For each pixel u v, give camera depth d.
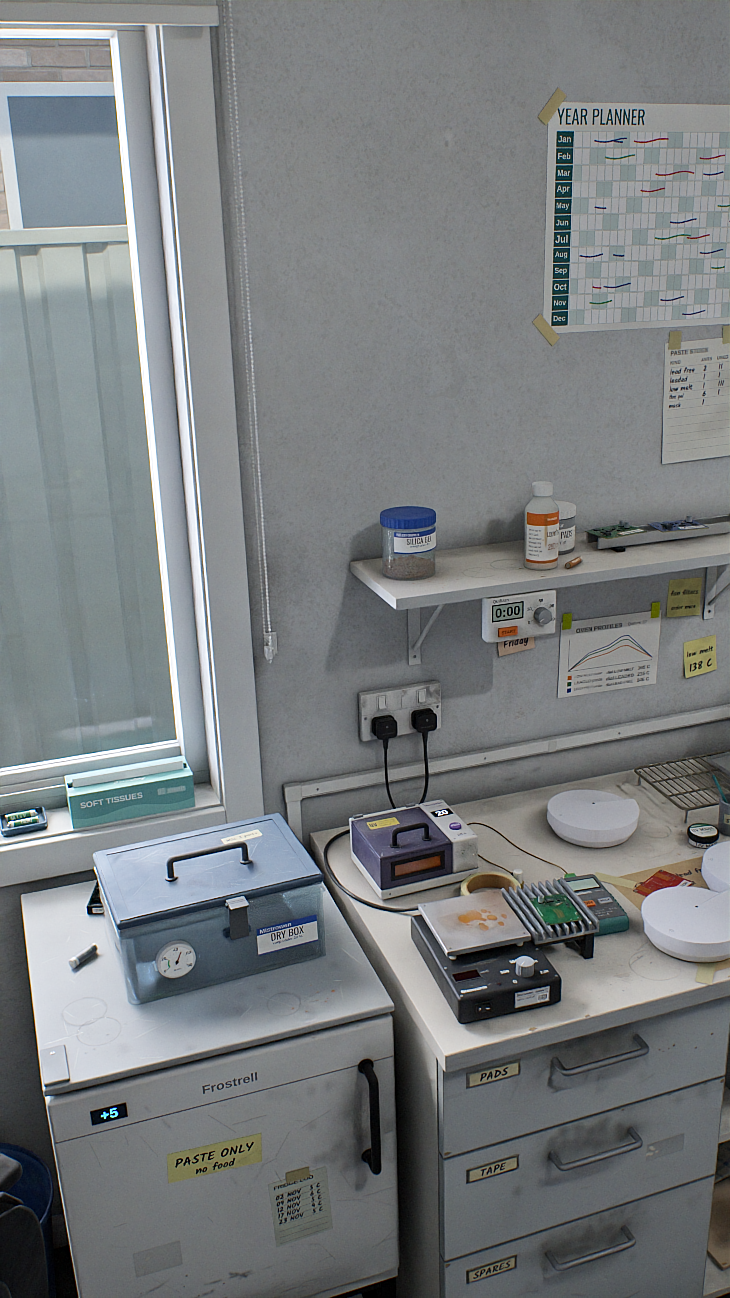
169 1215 1.566
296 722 1.973
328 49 1.644
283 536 1.858
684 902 1.702
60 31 1.618
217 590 1.832
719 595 2.137
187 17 1.511
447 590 1.744
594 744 2.197
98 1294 1.570
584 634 2.107
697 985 1.593
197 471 1.762
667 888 1.757
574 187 1.830
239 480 1.786
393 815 1.910
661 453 2.040
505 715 2.109
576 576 1.804
